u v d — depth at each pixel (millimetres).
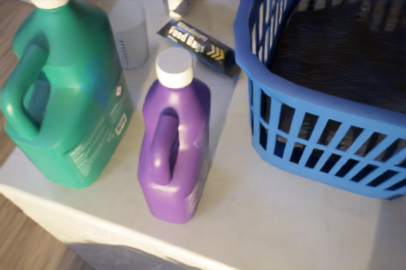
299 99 399
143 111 459
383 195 588
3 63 2042
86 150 556
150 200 524
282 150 654
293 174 637
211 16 828
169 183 474
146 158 482
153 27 812
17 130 480
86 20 487
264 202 612
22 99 451
